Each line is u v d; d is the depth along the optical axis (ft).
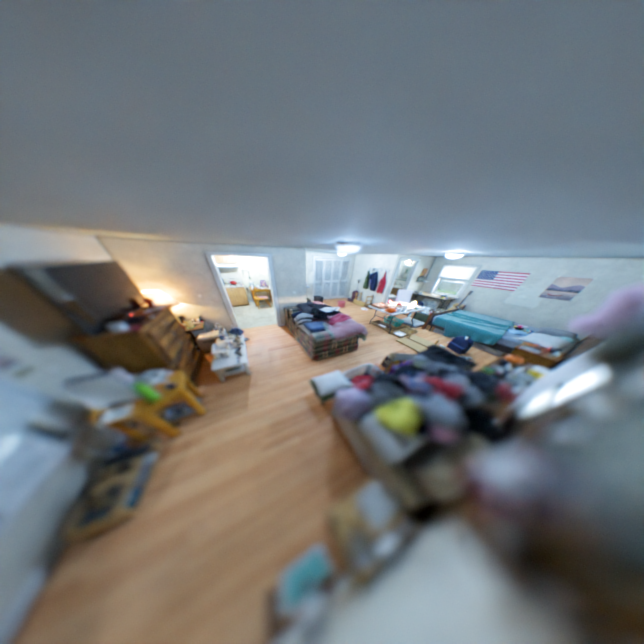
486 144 0.699
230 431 5.012
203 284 8.425
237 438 4.828
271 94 0.514
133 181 1.191
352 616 1.849
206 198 1.506
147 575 2.741
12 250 3.531
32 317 3.533
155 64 0.442
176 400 5.954
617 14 0.327
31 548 2.677
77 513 3.049
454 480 2.491
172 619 2.419
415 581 1.712
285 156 0.831
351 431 4.266
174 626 2.374
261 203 1.598
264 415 5.549
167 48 0.407
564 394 4.307
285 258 9.752
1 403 2.599
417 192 1.216
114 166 0.987
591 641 0.733
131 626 2.365
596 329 3.370
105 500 3.218
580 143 0.675
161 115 0.607
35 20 0.365
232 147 0.775
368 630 1.545
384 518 2.621
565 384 5.065
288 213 1.938
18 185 1.338
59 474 3.241
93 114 0.613
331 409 5.852
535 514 0.932
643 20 0.334
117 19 0.359
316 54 0.409
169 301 7.301
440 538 2.082
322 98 0.521
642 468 0.498
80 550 2.948
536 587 0.817
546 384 3.768
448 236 3.286
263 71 0.450
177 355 6.100
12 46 0.413
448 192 1.197
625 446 0.560
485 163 0.833
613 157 0.754
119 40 0.394
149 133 0.702
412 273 16.477
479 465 1.429
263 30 0.368
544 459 1.261
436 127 0.619
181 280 7.871
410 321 13.474
